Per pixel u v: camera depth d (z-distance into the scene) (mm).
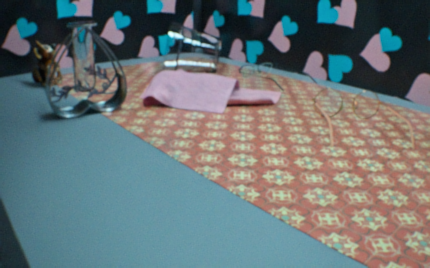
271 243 273
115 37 1027
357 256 255
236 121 550
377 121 579
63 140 452
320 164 413
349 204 329
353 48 807
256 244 272
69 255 243
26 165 376
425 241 269
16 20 812
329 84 841
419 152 455
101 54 1011
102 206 311
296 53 935
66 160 396
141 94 679
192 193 343
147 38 1103
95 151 424
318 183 369
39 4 842
